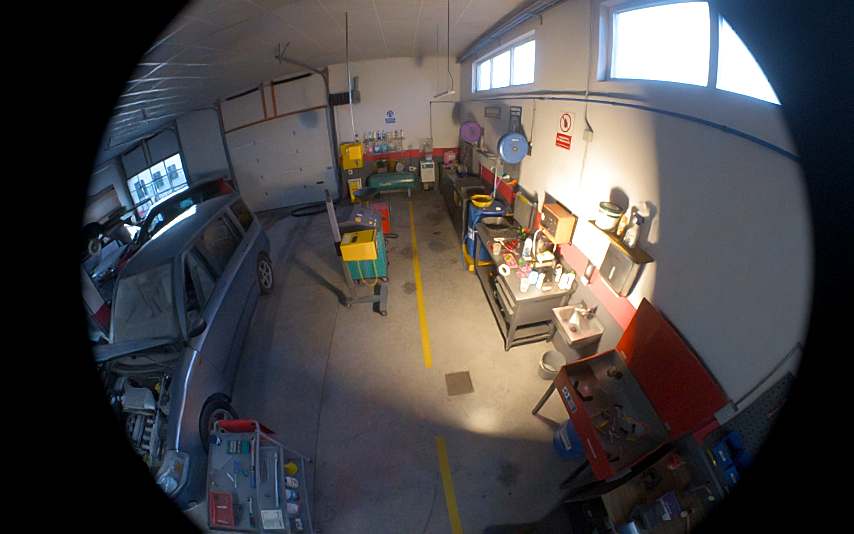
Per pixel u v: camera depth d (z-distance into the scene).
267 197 6.404
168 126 4.030
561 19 1.561
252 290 2.814
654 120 1.097
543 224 2.479
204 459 0.944
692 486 0.630
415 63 5.233
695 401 0.836
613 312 1.765
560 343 2.629
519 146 2.800
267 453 1.226
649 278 1.376
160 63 1.077
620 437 1.220
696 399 0.832
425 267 4.133
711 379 0.756
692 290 1.021
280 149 5.715
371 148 6.244
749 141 0.520
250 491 0.766
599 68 1.421
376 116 5.911
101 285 2.858
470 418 2.093
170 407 0.944
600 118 1.591
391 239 4.913
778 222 0.452
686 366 0.949
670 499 0.604
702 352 0.911
